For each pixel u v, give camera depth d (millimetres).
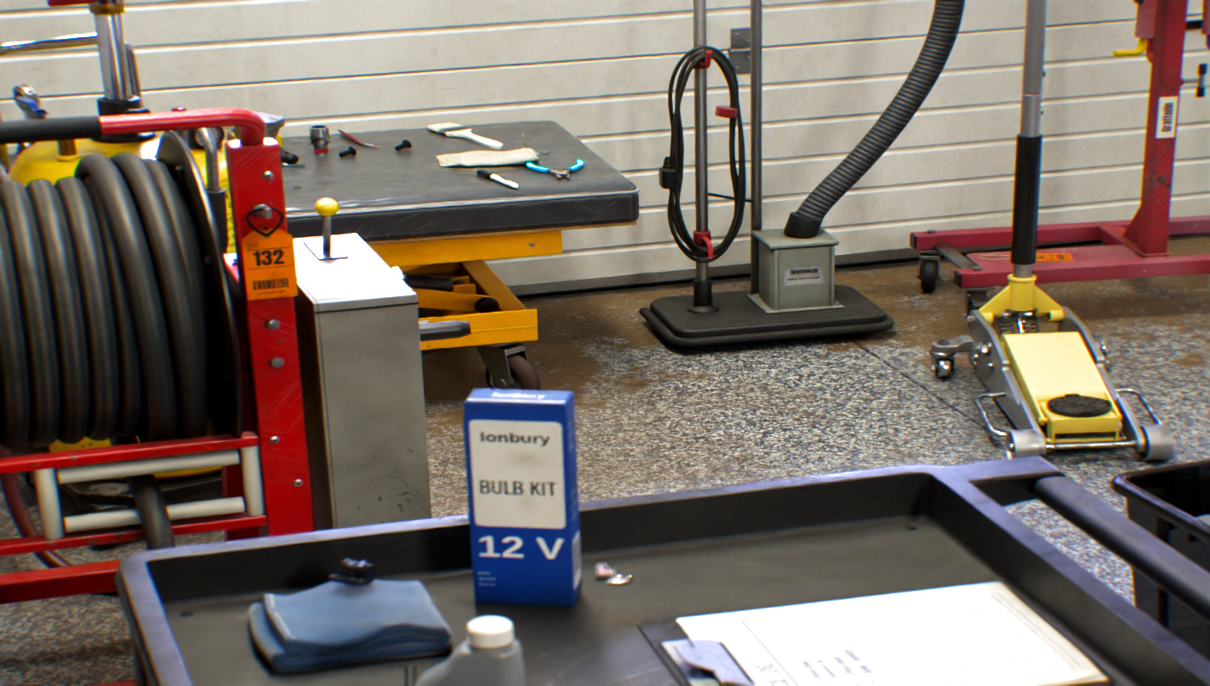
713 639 2079
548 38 4893
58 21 4613
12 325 2840
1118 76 5288
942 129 5224
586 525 2265
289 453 2977
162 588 2178
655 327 4815
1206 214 5499
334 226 4165
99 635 3525
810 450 4208
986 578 2211
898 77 5147
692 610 2154
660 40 4961
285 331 2908
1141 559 2148
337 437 2972
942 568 2235
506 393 2107
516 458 2104
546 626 2127
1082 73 5260
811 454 4189
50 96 4673
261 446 2964
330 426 2963
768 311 4808
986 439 4246
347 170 4382
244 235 2843
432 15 4807
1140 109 5337
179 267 2862
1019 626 2103
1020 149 4391
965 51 5161
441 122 4905
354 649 2055
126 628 3546
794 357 4707
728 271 5224
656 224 5132
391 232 4193
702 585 2207
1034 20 4285
